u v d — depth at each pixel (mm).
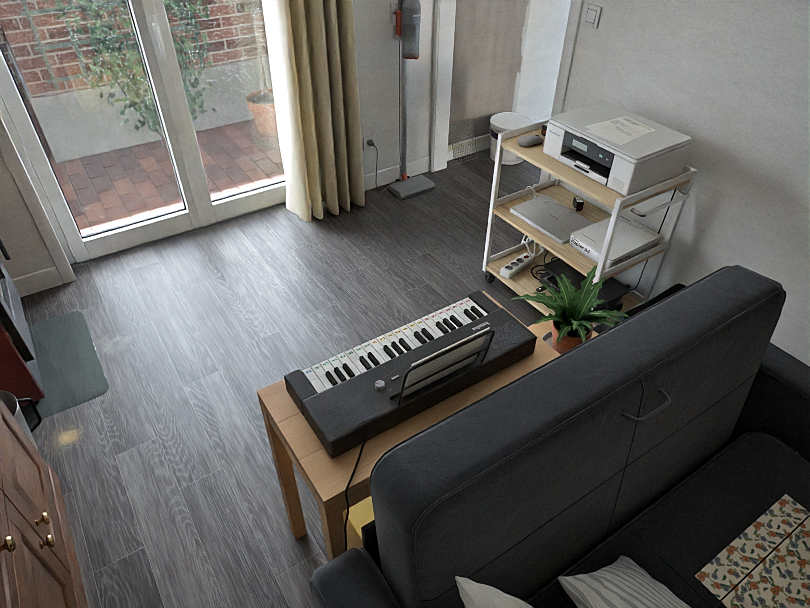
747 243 2116
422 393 1318
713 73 2000
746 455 1553
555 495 1176
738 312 1335
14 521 1357
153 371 2366
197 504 1914
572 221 2444
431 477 988
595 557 1344
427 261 2972
